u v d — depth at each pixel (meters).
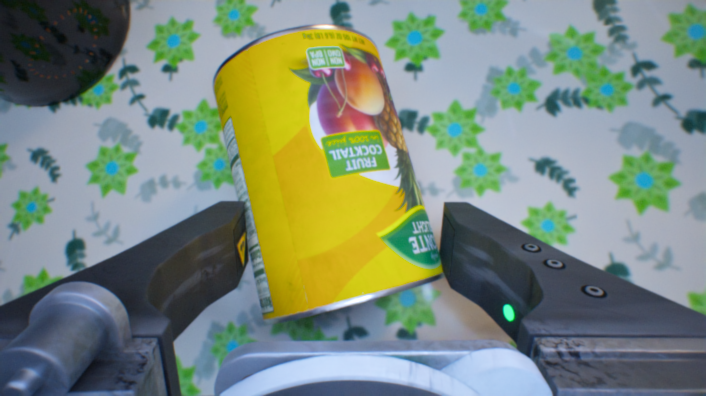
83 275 0.107
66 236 0.234
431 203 0.215
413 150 0.220
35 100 0.241
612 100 0.213
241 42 0.242
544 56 0.221
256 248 0.157
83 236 0.233
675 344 0.086
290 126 0.149
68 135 0.244
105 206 0.235
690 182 0.203
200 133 0.235
